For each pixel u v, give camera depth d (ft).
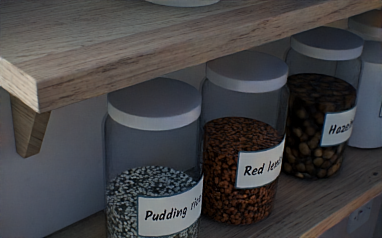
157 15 1.585
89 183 2.297
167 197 1.868
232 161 2.177
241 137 2.309
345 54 2.366
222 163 2.197
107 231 2.047
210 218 2.372
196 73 2.493
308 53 2.395
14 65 1.228
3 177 1.997
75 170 2.218
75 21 1.506
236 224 2.319
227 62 2.173
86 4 1.646
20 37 1.380
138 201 1.870
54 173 2.150
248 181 2.205
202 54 1.476
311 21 1.767
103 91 1.291
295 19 1.704
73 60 1.267
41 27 1.451
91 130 2.197
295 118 2.536
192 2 1.663
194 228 2.062
